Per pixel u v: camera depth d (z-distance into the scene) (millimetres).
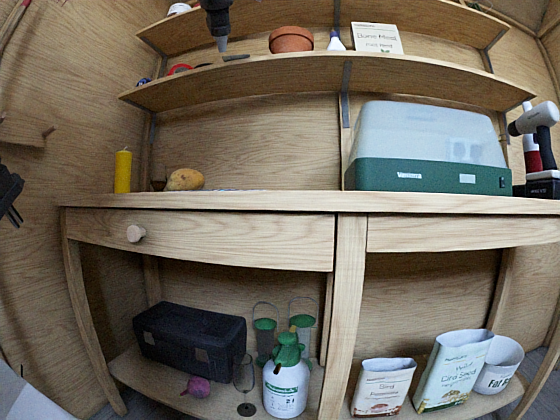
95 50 517
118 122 725
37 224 411
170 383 550
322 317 783
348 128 715
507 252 562
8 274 288
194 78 617
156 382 538
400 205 279
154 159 907
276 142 798
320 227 318
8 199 195
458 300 673
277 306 816
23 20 171
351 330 314
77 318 464
